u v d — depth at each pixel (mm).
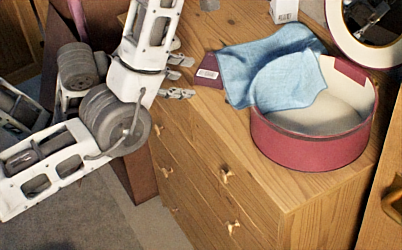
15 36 2088
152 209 2134
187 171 1556
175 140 1531
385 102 1177
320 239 1198
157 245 2017
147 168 2034
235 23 1423
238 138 1131
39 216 2147
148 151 1975
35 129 1166
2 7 1987
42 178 797
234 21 1430
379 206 993
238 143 1121
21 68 2195
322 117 1147
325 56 1128
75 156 810
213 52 1299
